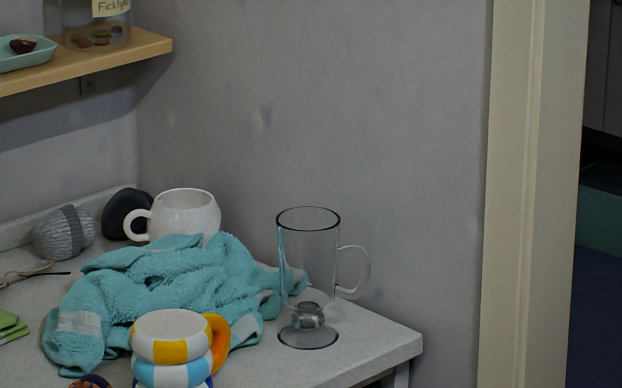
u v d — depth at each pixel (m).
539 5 1.800
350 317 2.089
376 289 2.107
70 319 1.979
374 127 2.034
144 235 2.214
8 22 2.201
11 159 2.265
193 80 2.262
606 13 4.280
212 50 2.216
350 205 2.101
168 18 2.266
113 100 2.359
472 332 2.005
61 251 2.225
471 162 1.934
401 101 1.990
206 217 2.192
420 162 1.993
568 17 1.831
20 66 2.106
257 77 2.165
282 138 2.161
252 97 2.183
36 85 2.102
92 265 2.066
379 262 2.090
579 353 3.952
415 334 2.047
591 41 4.338
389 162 2.031
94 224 2.248
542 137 1.857
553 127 1.867
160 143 2.351
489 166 1.899
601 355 3.943
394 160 2.024
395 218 2.049
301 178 2.155
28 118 2.266
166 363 1.834
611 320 4.111
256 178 2.220
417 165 1.998
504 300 1.937
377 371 2.007
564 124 1.879
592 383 3.819
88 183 2.369
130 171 2.411
